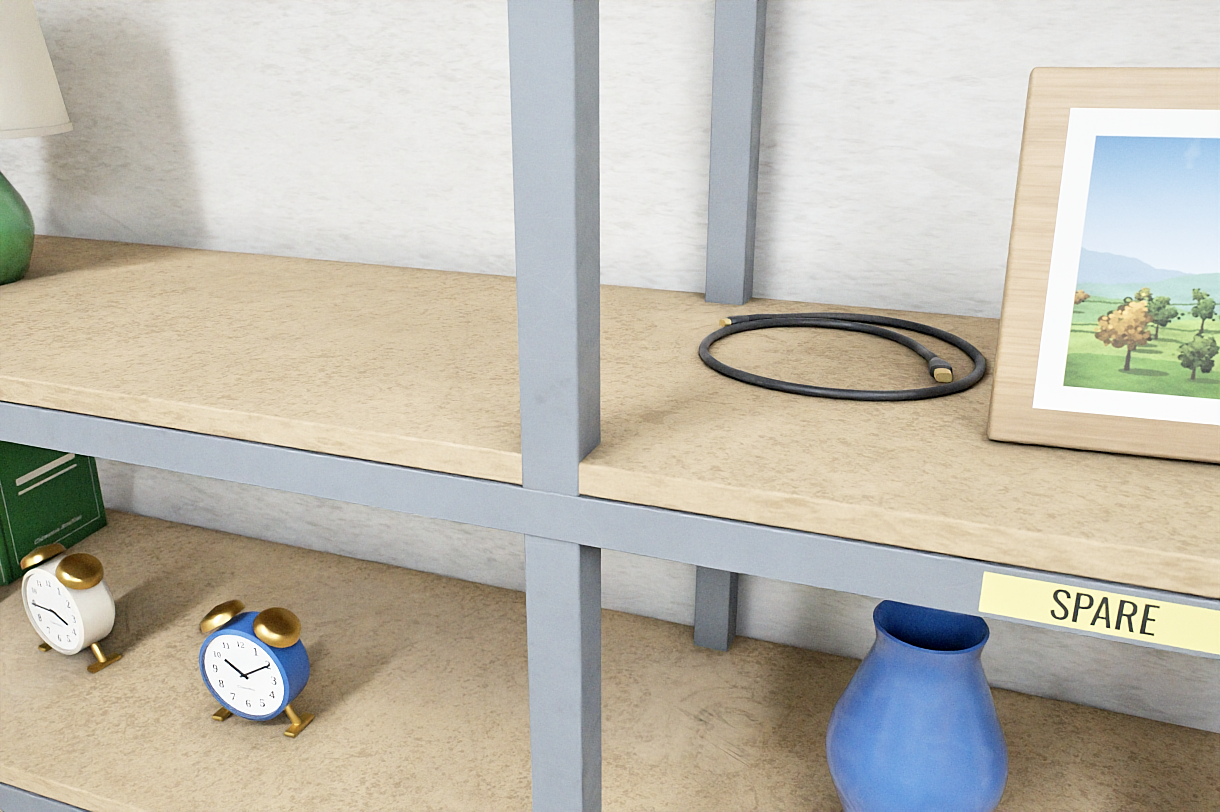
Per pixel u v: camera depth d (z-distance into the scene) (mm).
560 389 555
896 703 710
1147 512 509
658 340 799
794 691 964
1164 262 552
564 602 600
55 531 1211
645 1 901
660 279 979
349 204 1078
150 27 1096
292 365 737
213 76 1087
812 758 875
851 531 522
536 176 521
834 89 868
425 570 1201
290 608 1104
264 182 1107
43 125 927
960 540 503
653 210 960
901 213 881
